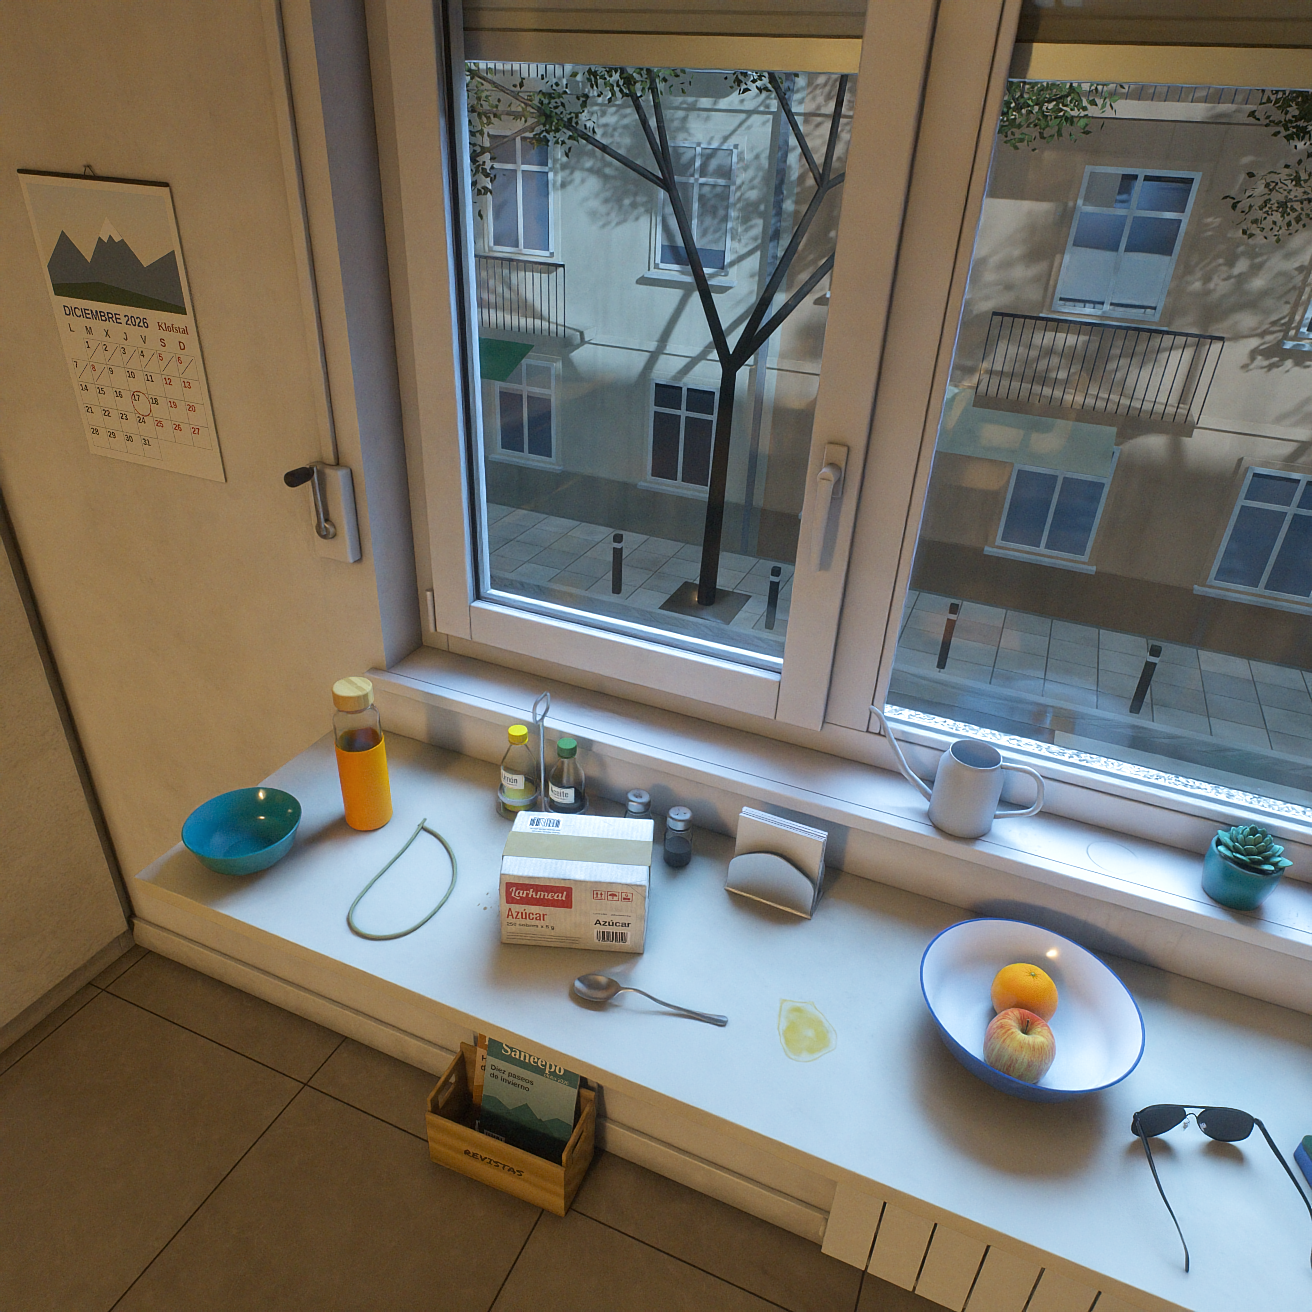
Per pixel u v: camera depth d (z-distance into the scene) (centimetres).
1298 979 117.5
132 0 120.5
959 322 109.1
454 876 132.3
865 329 111.0
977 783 122.0
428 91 118.8
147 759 197.5
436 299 131.5
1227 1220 95.3
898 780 137.1
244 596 162.8
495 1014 112.9
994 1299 148.4
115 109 128.8
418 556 156.4
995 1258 144.0
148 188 131.9
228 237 130.9
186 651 176.0
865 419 115.6
